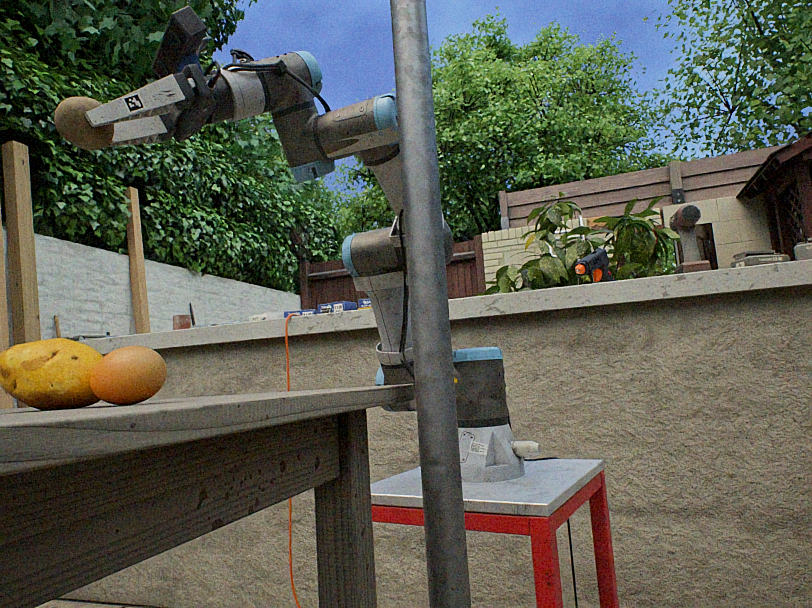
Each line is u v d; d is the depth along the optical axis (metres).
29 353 0.421
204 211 5.107
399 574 1.618
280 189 7.043
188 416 0.278
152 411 0.256
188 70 0.596
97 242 4.212
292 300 6.593
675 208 5.449
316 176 0.760
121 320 4.182
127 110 0.575
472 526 0.720
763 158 5.365
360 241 0.872
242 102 0.671
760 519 1.340
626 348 1.480
